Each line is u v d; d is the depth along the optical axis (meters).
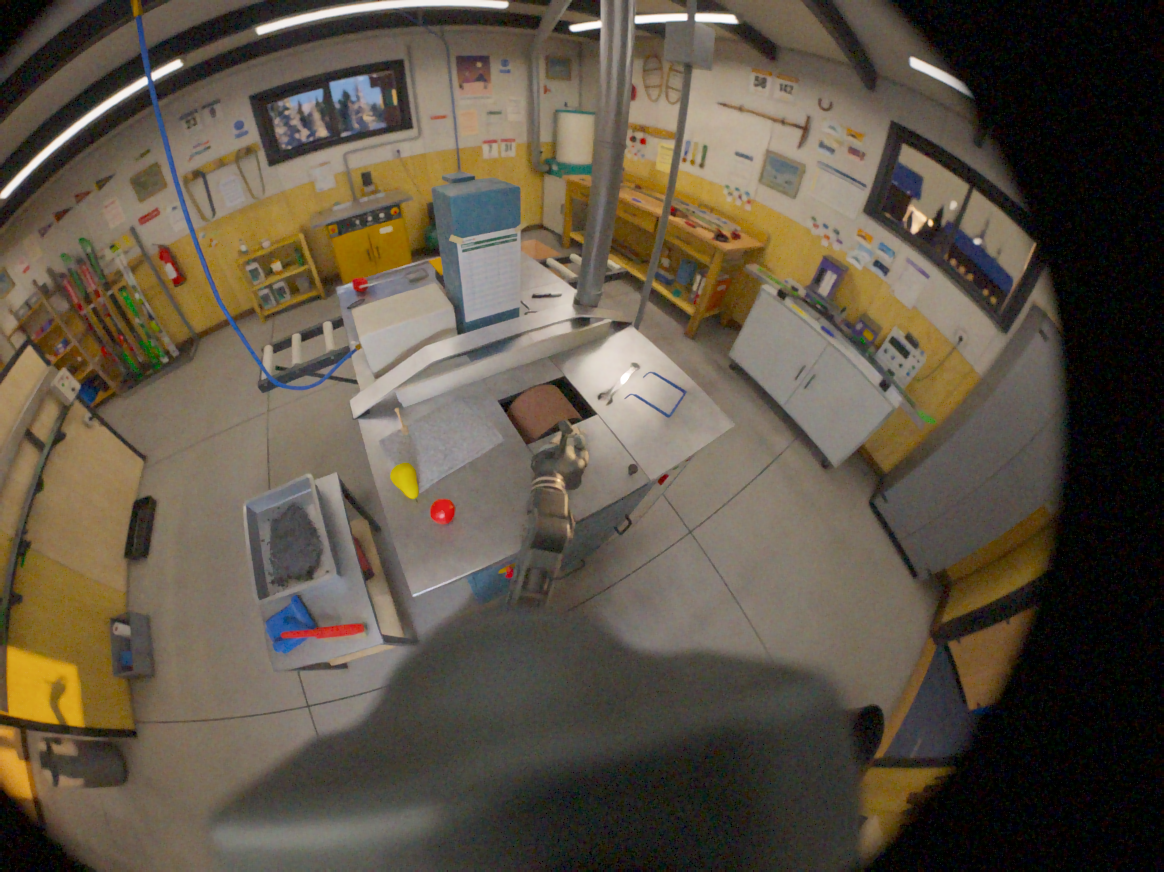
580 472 0.562
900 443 1.224
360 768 0.061
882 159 0.659
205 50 0.848
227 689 1.123
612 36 0.476
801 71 0.764
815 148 1.081
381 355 1.096
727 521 1.533
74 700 0.558
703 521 1.570
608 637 0.111
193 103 1.495
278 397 2.411
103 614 1.099
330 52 1.722
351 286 1.639
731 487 1.655
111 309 2.338
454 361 1.162
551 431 0.952
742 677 0.065
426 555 0.752
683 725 0.053
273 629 0.881
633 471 0.819
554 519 0.490
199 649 1.241
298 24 1.049
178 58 0.631
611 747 0.054
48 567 0.826
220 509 1.811
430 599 1.466
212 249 2.636
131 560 1.544
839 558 1.217
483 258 0.954
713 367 2.282
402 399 1.015
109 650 1.000
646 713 0.062
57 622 0.729
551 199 3.606
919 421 0.860
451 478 0.878
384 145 2.667
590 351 1.150
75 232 1.558
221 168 2.108
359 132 2.512
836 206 1.180
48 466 1.047
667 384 1.029
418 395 1.031
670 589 1.369
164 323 2.848
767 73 1.000
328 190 2.796
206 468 2.024
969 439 0.528
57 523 1.008
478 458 0.911
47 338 1.934
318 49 1.654
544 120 2.951
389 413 1.035
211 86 1.467
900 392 0.985
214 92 1.527
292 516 1.136
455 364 1.152
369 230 2.801
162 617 1.326
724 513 1.565
